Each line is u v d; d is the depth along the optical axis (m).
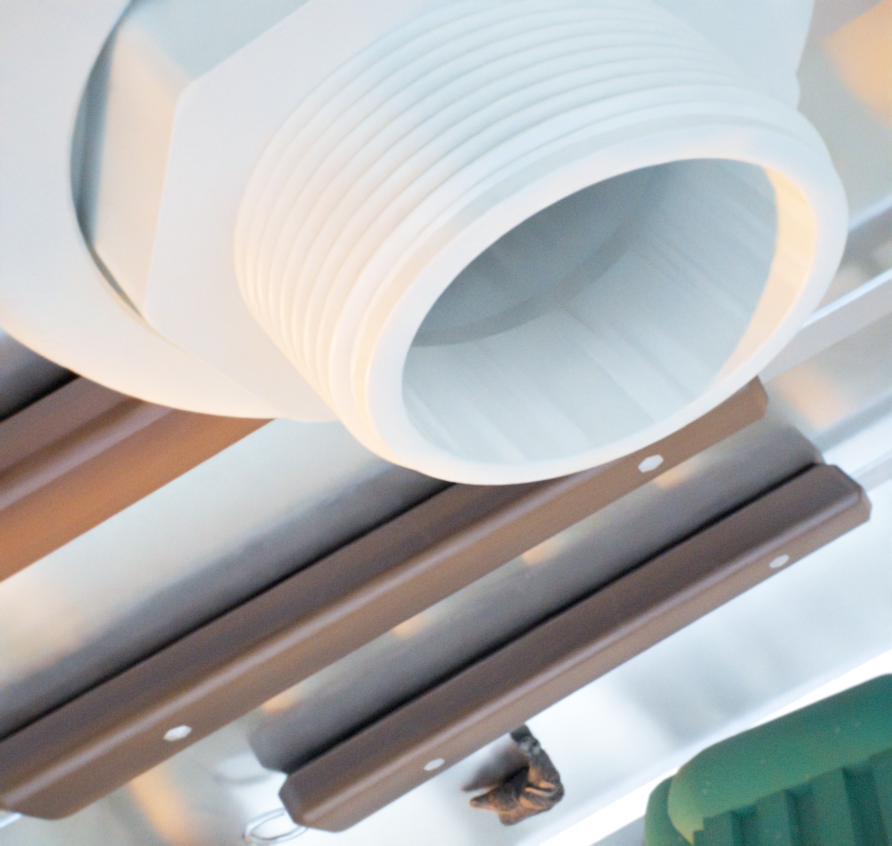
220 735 0.343
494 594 0.346
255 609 0.292
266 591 0.296
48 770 0.290
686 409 0.131
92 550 0.261
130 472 0.218
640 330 0.137
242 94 0.106
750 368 0.130
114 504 0.223
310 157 0.108
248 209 0.114
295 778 0.369
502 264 0.151
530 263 0.149
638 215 0.141
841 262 0.291
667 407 0.132
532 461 0.128
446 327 0.145
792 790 0.105
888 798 0.097
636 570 0.365
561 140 0.098
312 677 0.340
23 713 0.296
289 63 0.106
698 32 0.122
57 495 0.216
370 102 0.106
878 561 0.439
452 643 0.358
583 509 0.294
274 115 0.109
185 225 0.114
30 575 0.259
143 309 0.120
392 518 0.296
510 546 0.293
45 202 0.120
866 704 0.104
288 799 0.368
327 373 0.112
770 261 0.126
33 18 0.107
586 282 0.143
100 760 0.292
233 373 0.131
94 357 0.138
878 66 0.246
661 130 0.099
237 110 0.107
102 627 0.283
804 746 0.105
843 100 0.249
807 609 0.447
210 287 0.121
